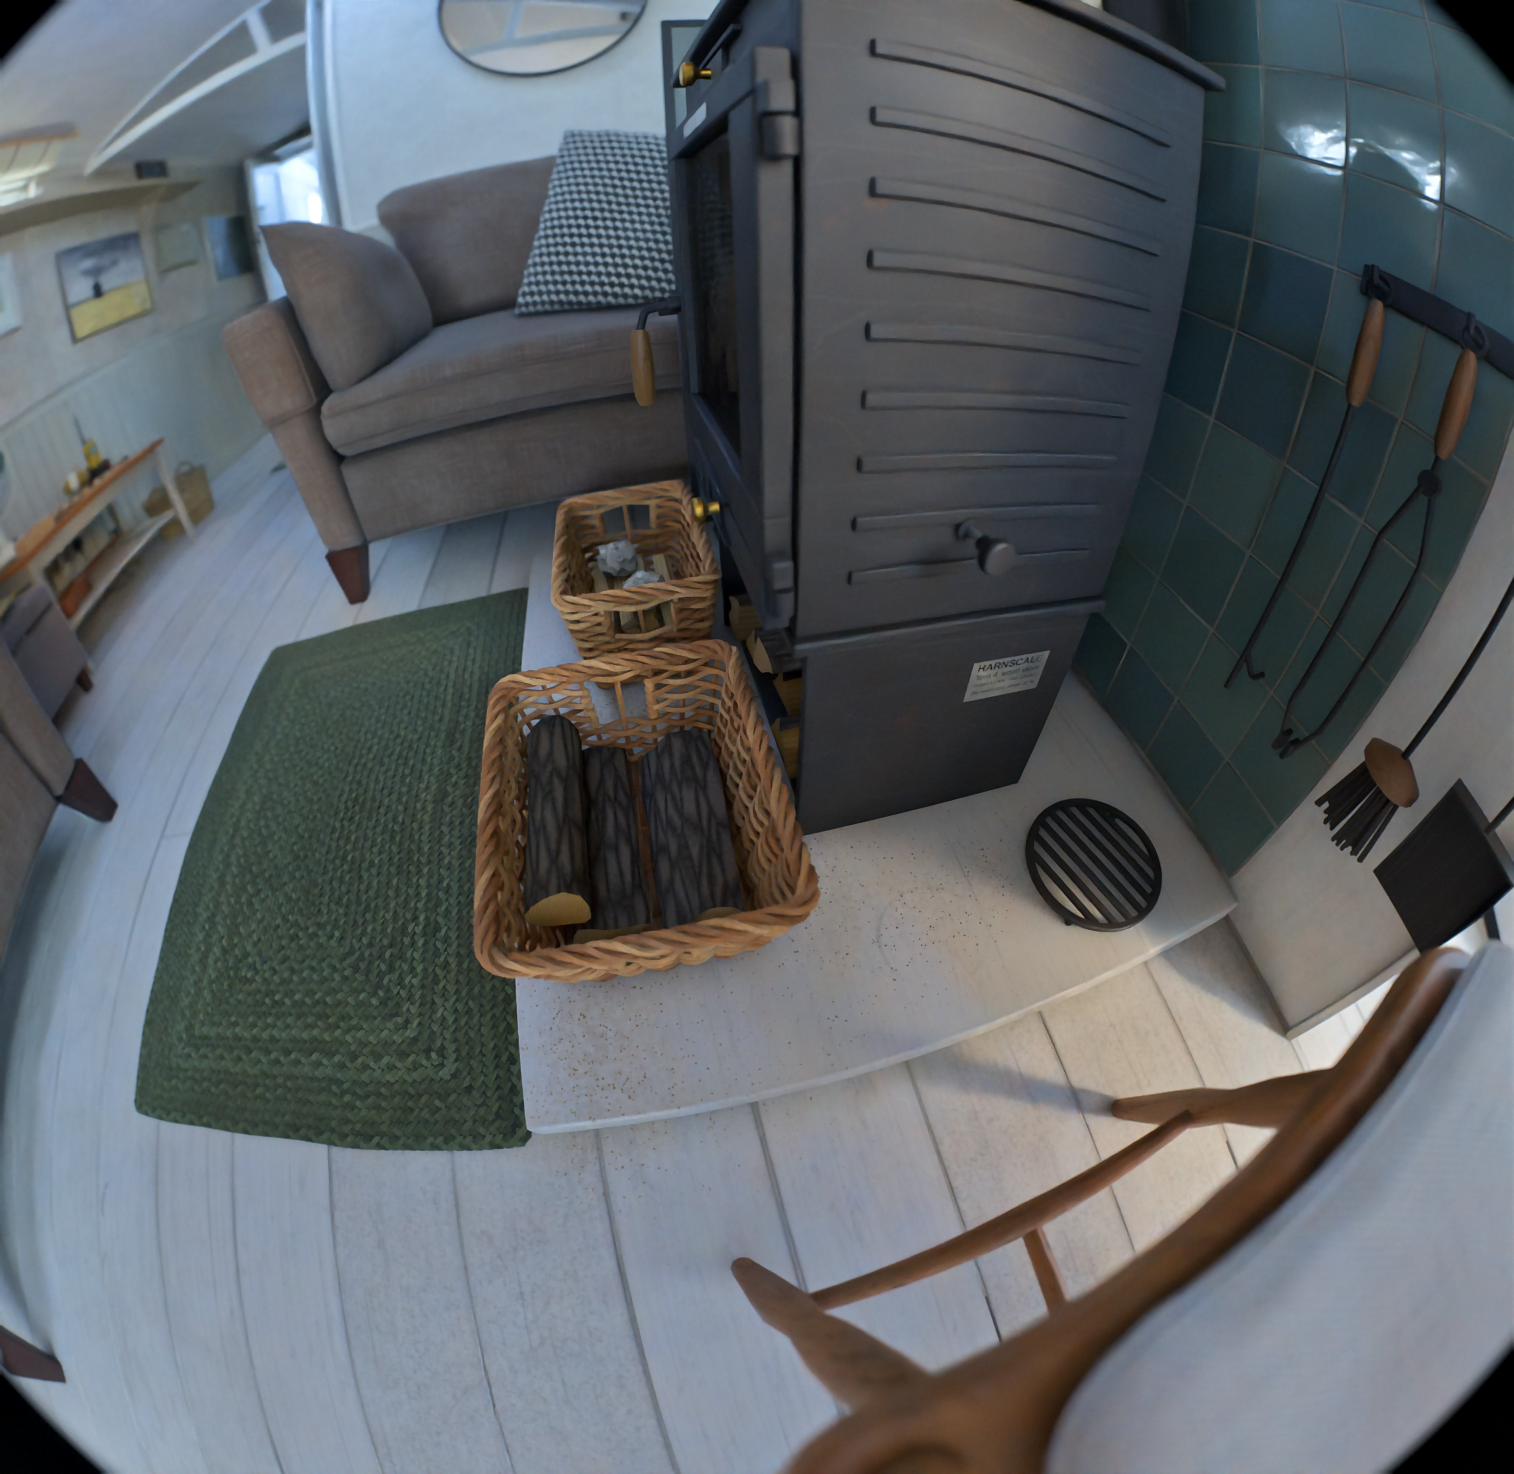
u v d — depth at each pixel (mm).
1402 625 306
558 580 742
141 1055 440
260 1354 223
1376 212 170
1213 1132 413
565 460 1042
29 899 561
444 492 1018
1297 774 454
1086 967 539
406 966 589
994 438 375
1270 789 493
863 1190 438
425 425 898
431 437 944
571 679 675
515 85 1028
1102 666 764
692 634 809
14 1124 264
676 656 691
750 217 263
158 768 808
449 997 567
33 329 714
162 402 1641
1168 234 266
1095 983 545
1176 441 532
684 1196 440
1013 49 175
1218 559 520
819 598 445
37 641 776
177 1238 289
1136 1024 520
